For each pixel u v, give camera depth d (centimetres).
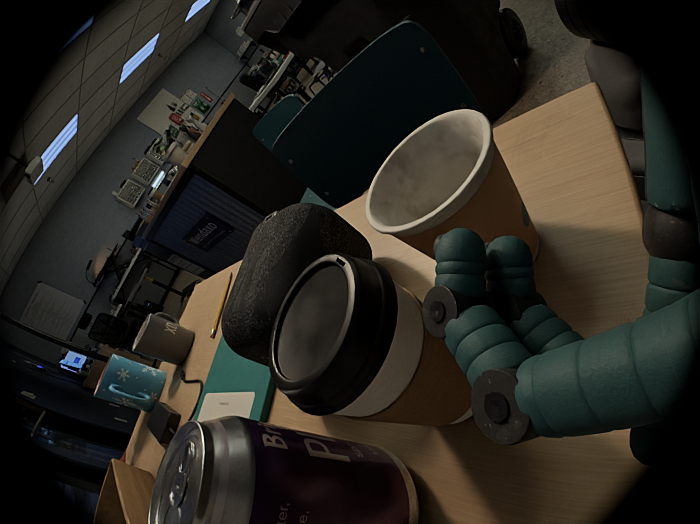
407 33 44.4
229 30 817.3
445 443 16.5
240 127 172.6
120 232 617.4
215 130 162.0
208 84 812.8
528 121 22.7
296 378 11.2
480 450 15.0
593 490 10.6
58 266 532.0
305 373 11.0
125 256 615.1
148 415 64.3
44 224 524.8
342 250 23.6
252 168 173.0
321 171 73.4
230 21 792.4
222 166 161.2
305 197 138.2
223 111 166.6
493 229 14.4
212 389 41.4
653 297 5.6
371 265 12.2
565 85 115.2
